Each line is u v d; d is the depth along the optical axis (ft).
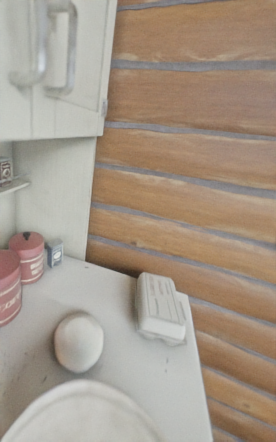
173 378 1.175
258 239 1.613
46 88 0.768
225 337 1.960
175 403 1.066
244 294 1.764
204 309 1.964
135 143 1.704
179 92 1.478
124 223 1.978
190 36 1.360
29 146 1.955
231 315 1.891
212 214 1.656
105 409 0.828
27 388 1.071
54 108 0.873
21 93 0.658
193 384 1.155
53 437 0.804
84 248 2.098
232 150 1.476
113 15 1.366
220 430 2.400
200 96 1.438
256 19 1.224
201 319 1.991
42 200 2.102
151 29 1.425
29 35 0.650
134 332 1.422
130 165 1.800
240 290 1.767
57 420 0.812
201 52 1.374
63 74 0.925
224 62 1.357
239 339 1.909
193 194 1.668
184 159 1.604
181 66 1.453
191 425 0.991
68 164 1.859
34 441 0.759
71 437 0.825
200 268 1.864
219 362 2.067
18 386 1.076
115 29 1.507
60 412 0.815
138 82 1.562
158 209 1.819
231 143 1.473
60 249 1.970
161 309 1.364
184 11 1.345
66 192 1.962
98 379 1.138
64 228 2.110
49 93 0.772
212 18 1.294
